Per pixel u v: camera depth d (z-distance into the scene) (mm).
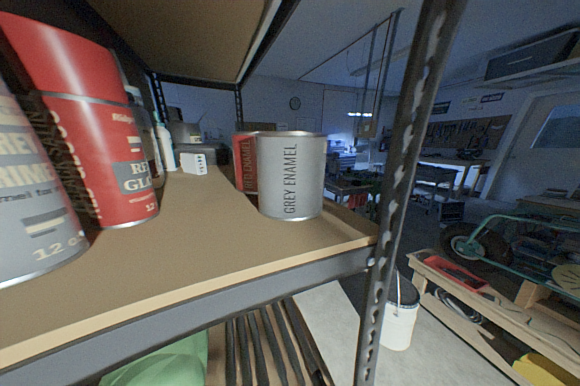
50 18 461
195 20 527
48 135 255
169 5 481
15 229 156
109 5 514
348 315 1579
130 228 240
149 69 932
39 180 164
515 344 1359
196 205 313
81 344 130
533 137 3911
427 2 187
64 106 195
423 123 189
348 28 2390
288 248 198
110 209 231
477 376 1291
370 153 6061
